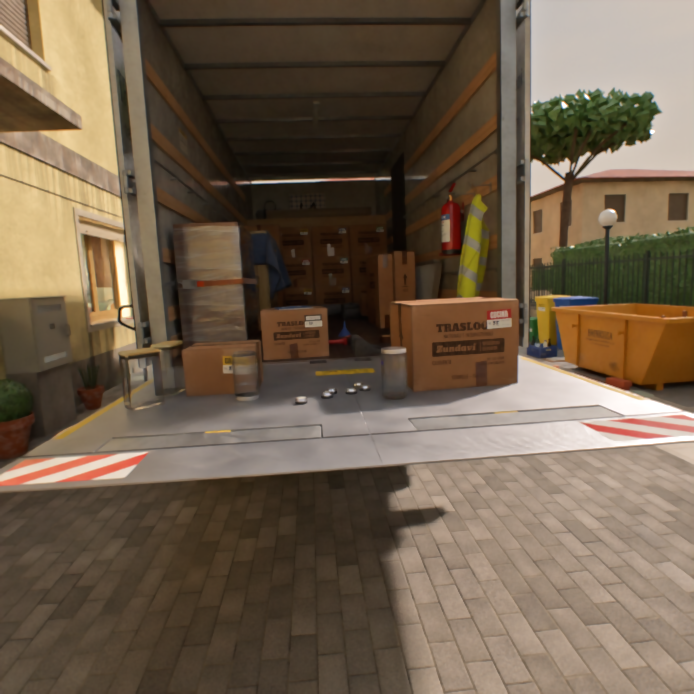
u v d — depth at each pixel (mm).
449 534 2294
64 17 5401
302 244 6317
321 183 7581
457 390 1787
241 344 1960
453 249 3330
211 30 3033
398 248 5922
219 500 2777
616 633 1601
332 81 3906
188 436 1375
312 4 2802
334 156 6243
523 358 2405
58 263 5049
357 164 6723
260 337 3976
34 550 2299
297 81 3874
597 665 1473
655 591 1802
